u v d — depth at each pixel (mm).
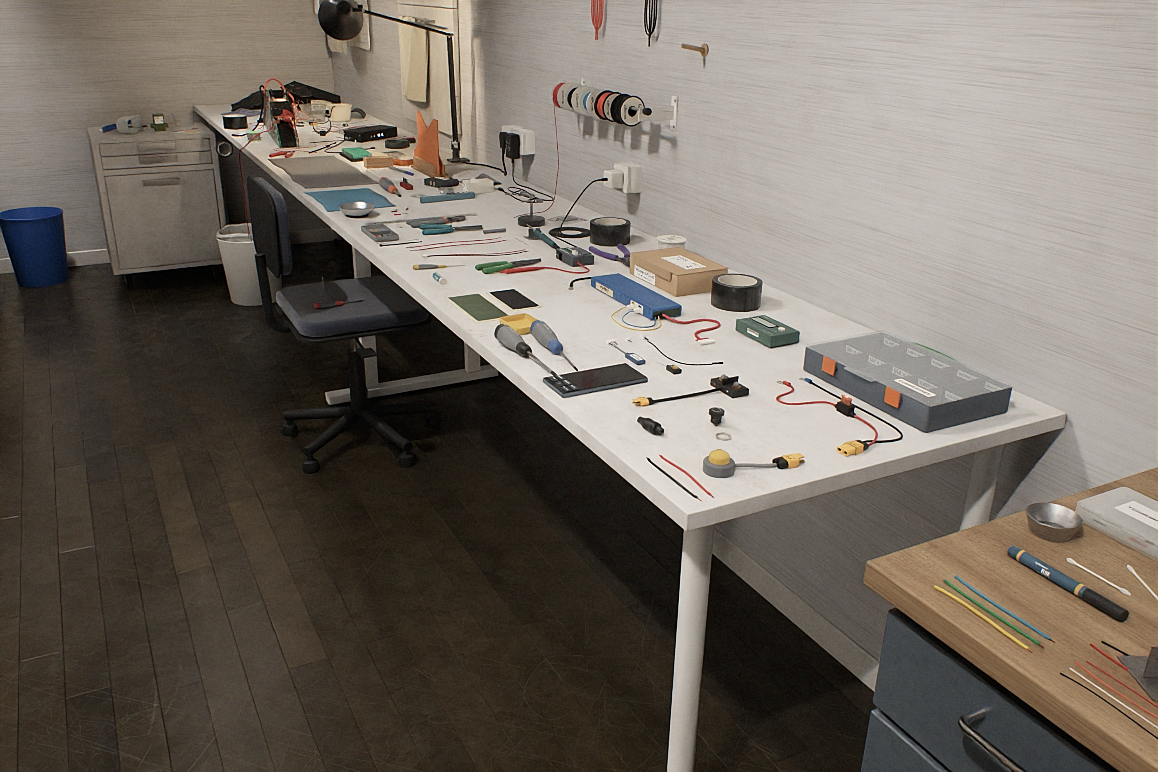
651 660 2057
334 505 2635
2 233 4325
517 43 2986
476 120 3379
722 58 2093
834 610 2061
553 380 1531
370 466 2849
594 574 2352
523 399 3325
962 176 1582
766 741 1843
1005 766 897
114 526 2514
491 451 2954
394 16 3976
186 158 4267
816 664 2055
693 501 1201
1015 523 1127
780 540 2193
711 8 2098
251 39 4745
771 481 1253
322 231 5233
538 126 2950
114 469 2802
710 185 2208
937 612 966
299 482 2751
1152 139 1296
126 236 4264
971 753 983
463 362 3635
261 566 2357
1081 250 1415
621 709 1917
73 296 4285
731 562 2376
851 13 1739
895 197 1718
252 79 4811
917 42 1619
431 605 2223
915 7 1610
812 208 1916
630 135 2483
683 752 1411
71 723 1853
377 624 2154
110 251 4254
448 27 3411
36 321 3971
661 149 2365
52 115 4466
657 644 2107
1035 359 1515
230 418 3139
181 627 2131
